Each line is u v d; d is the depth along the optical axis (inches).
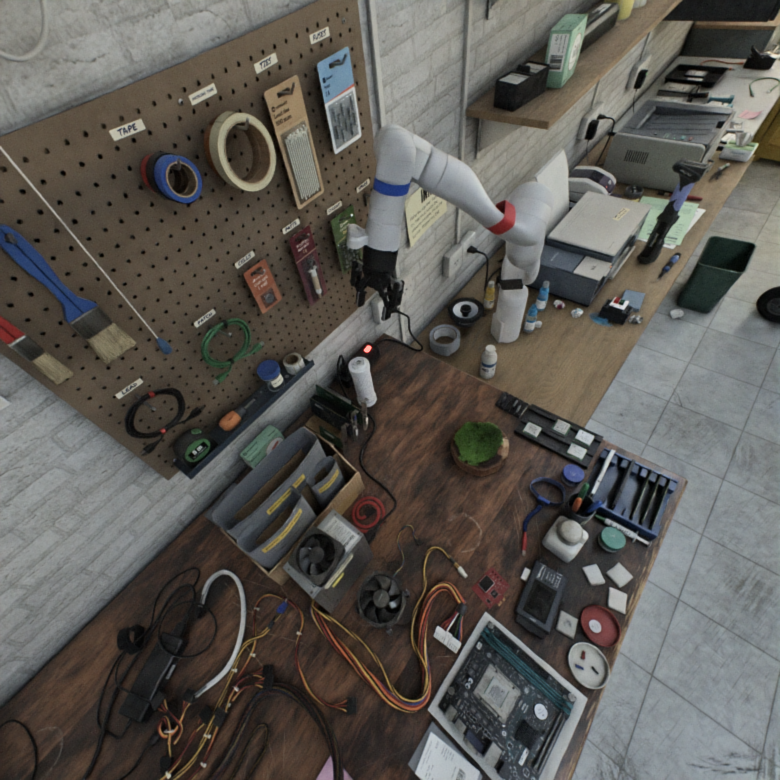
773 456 75.47
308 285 36.62
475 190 31.58
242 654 33.34
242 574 36.91
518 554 35.27
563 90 45.17
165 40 22.88
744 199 118.21
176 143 24.43
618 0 52.91
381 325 52.72
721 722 56.10
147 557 38.75
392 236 32.85
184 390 32.27
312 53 28.63
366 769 28.65
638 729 56.37
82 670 34.18
